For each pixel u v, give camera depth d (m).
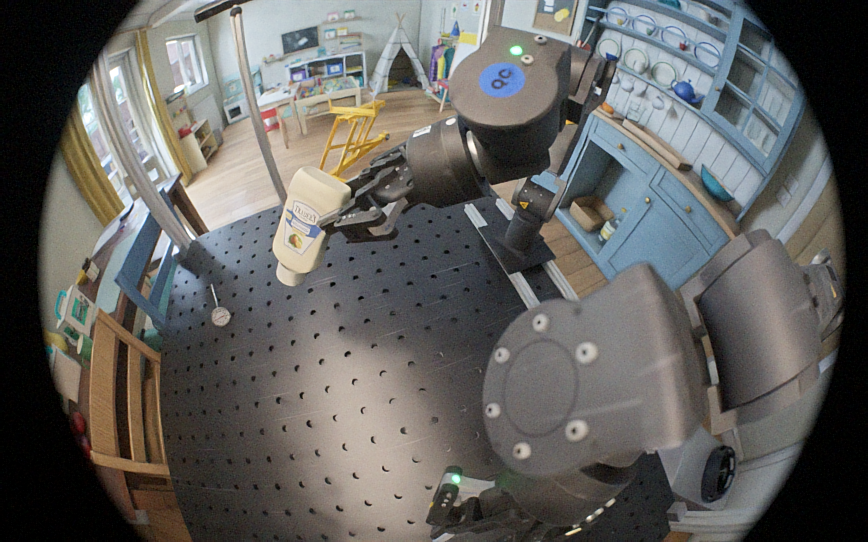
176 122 1.441
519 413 0.069
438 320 0.450
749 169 0.501
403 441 0.320
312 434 0.305
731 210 0.689
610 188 1.550
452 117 0.169
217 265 0.467
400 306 0.460
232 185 1.808
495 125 0.102
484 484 0.120
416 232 0.572
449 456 0.311
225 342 0.365
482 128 0.108
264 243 0.520
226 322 0.389
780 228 0.377
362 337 0.417
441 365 0.401
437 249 0.547
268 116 1.805
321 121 2.660
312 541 0.184
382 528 0.231
